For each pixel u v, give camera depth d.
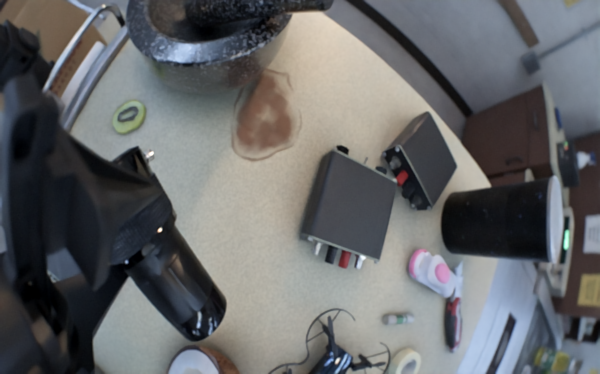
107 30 0.563
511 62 0.884
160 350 0.229
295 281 0.275
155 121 0.254
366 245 0.252
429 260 0.300
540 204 0.156
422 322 0.311
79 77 0.241
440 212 0.334
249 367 0.252
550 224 0.137
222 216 0.263
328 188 0.248
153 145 0.252
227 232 0.263
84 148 0.073
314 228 0.242
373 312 0.293
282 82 0.294
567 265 0.488
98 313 0.104
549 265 0.499
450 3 0.922
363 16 1.398
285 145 0.287
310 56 0.306
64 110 0.233
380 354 0.291
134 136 0.247
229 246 0.262
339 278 0.287
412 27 1.257
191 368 0.208
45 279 0.052
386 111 0.325
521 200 0.187
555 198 0.150
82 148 0.072
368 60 0.328
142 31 0.164
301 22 0.310
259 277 0.266
